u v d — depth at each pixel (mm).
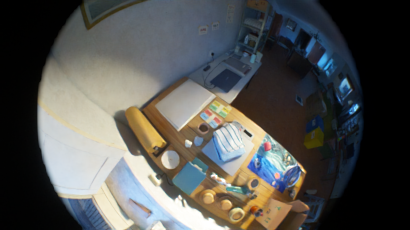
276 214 278
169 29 566
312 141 1093
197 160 601
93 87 376
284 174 549
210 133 752
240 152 618
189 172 514
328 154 753
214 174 572
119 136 542
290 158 608
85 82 303
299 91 2089
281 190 483
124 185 307
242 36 1496
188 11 525
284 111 1746
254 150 678
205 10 605
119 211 203
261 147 684
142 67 637
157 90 933
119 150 240
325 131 946
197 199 523
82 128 213
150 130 608
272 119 1661
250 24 1003
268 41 2775
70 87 183
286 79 2293
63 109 112
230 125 730
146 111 844
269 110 1756
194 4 490
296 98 1890
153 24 445
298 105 1833
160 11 392
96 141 149
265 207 426
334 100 1584
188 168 525
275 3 1234
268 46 3269
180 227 231
